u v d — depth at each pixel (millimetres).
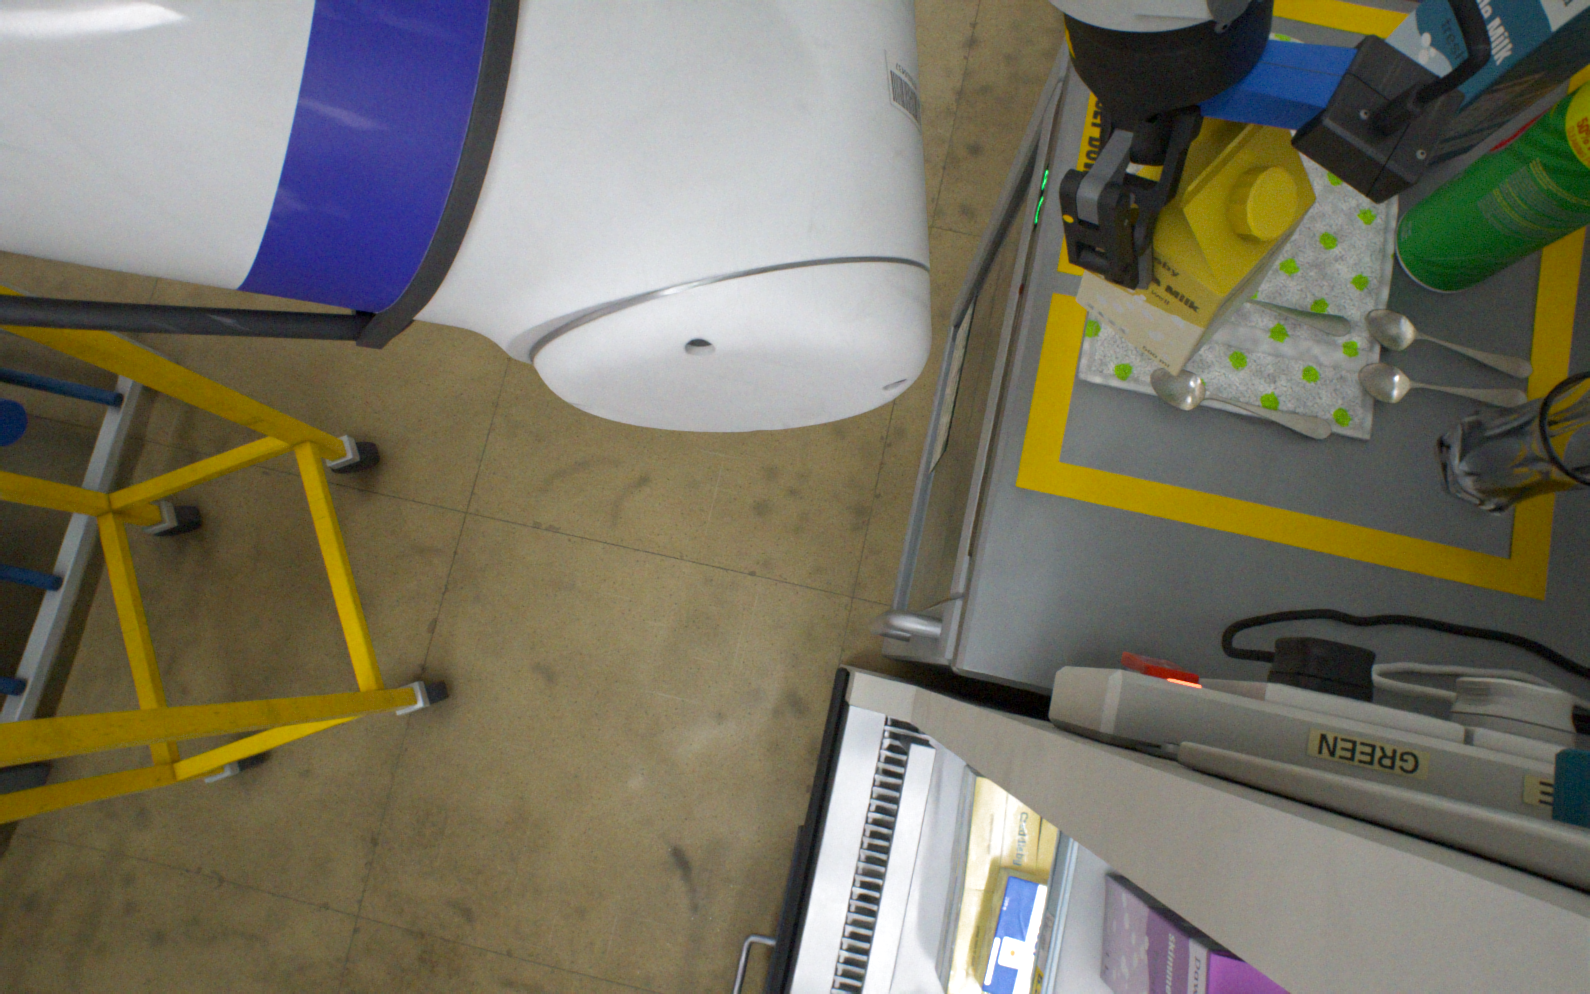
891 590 1481
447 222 179
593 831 1431
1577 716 601
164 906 1421
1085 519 630
